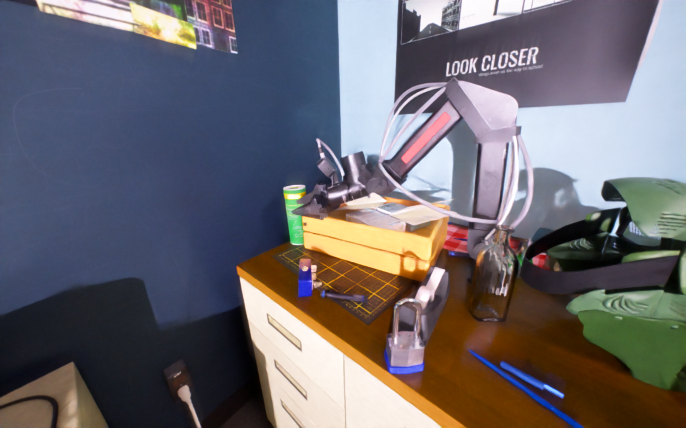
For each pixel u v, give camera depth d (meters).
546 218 0.710
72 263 0.534
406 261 0.545
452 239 0.757
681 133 0.520
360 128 1.050
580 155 0.629
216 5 0.646
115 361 0.630
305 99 0.933
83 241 0.541
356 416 0.453
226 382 0.907
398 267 0.560
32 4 0.431
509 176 0.423
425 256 0.517
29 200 0.472
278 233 0.959
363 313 0.466
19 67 0.435
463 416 0.301
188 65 0.626
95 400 0.613
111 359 0.622
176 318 0.725
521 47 0.646
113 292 0.599
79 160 0.512
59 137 0.486
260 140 0.822
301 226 0.728
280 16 0.791
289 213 0.719
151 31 0.557
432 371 0.356
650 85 0.529
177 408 0.782
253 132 0.798
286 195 0.705
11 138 0.443
